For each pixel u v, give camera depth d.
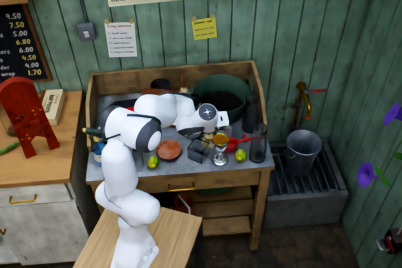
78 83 2.360
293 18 2.148
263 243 2.656
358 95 2.324
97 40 2.167
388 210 2.086
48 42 2.157
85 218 2.275
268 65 2.355
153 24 2.121
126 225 1.584
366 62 2.197
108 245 1.805
